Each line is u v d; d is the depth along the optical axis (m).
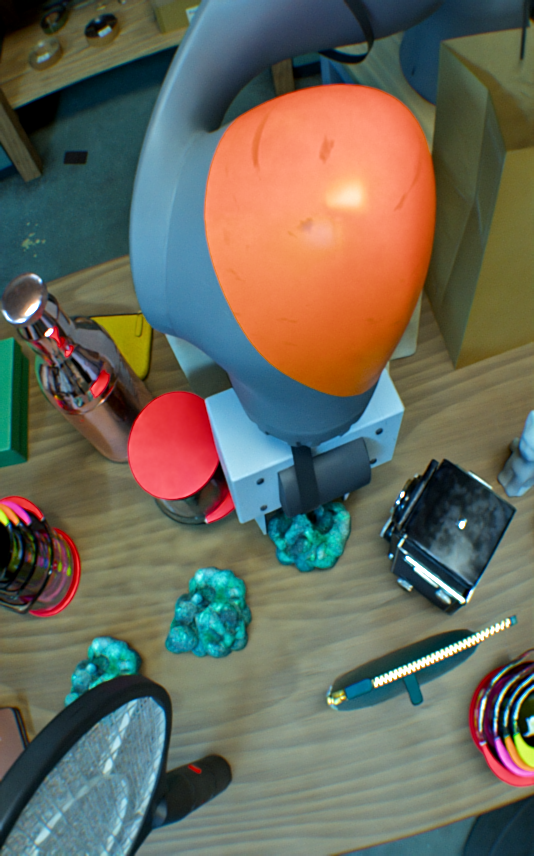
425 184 0.271
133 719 0.299
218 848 0.565
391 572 0.626
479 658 0.587
